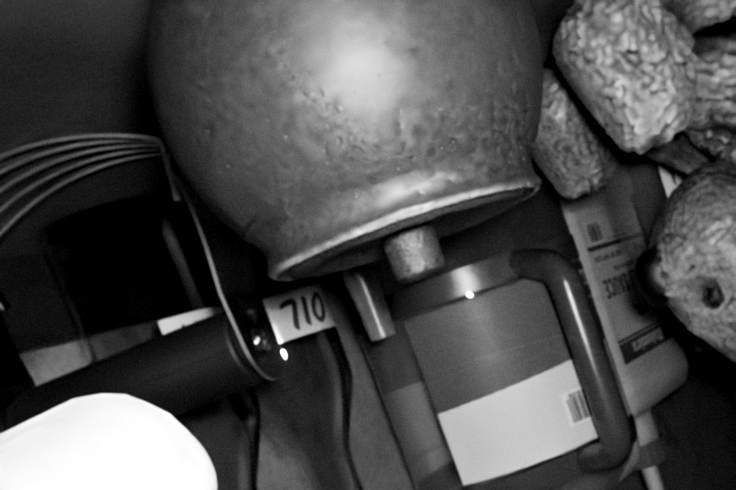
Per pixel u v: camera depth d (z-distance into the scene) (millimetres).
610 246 812
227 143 215
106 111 336
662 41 383
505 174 232
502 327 600
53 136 343
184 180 341
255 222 232
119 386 371
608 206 827
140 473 98
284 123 208
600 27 384
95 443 97
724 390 1403
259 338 372
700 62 416
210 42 207
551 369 611
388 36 204
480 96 219
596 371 568
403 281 255
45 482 91
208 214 356
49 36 261
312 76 204
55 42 266
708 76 416
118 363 373
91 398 104
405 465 763
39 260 518
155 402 373
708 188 458
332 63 203
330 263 260
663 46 383
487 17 217
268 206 224
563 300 562
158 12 219
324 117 207
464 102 216
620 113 392
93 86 309
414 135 214
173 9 213
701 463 1274
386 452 747
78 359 542
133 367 370
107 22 265
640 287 482
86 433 97
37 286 514
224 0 204
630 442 581
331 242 223
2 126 315
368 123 209
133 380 370
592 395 573
